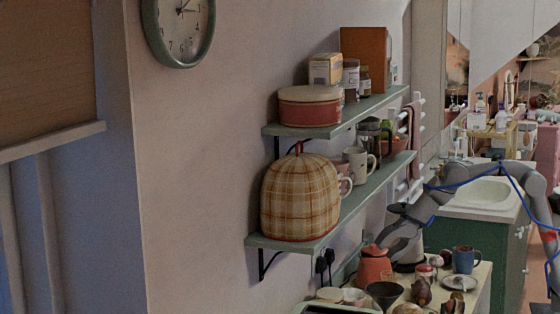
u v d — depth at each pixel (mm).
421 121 3355
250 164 1861
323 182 1841
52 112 1271
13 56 1169
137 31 1369
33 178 1466
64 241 1523
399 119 2838
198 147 1612
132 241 1447
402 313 2222
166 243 1521
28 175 1469
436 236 3455
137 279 1466
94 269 1507
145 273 1457
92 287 1522
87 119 1362
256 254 1937
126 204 1430
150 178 1447
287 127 1889
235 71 1745
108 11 1337
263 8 1860
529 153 5129
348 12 2468
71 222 1502
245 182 1842
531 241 5323
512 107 6089
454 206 3429
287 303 2166
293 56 2063
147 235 1453
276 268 2069
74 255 1521
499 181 3791
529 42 4558
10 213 1500
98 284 1513
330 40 2329
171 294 1555
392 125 2602
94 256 1498
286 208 1803
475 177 2066
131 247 1452
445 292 2486
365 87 2274
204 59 1606
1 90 1156
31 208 1488
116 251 1471
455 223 3400
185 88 1542
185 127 1554
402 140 2561
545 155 5629
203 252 1670
